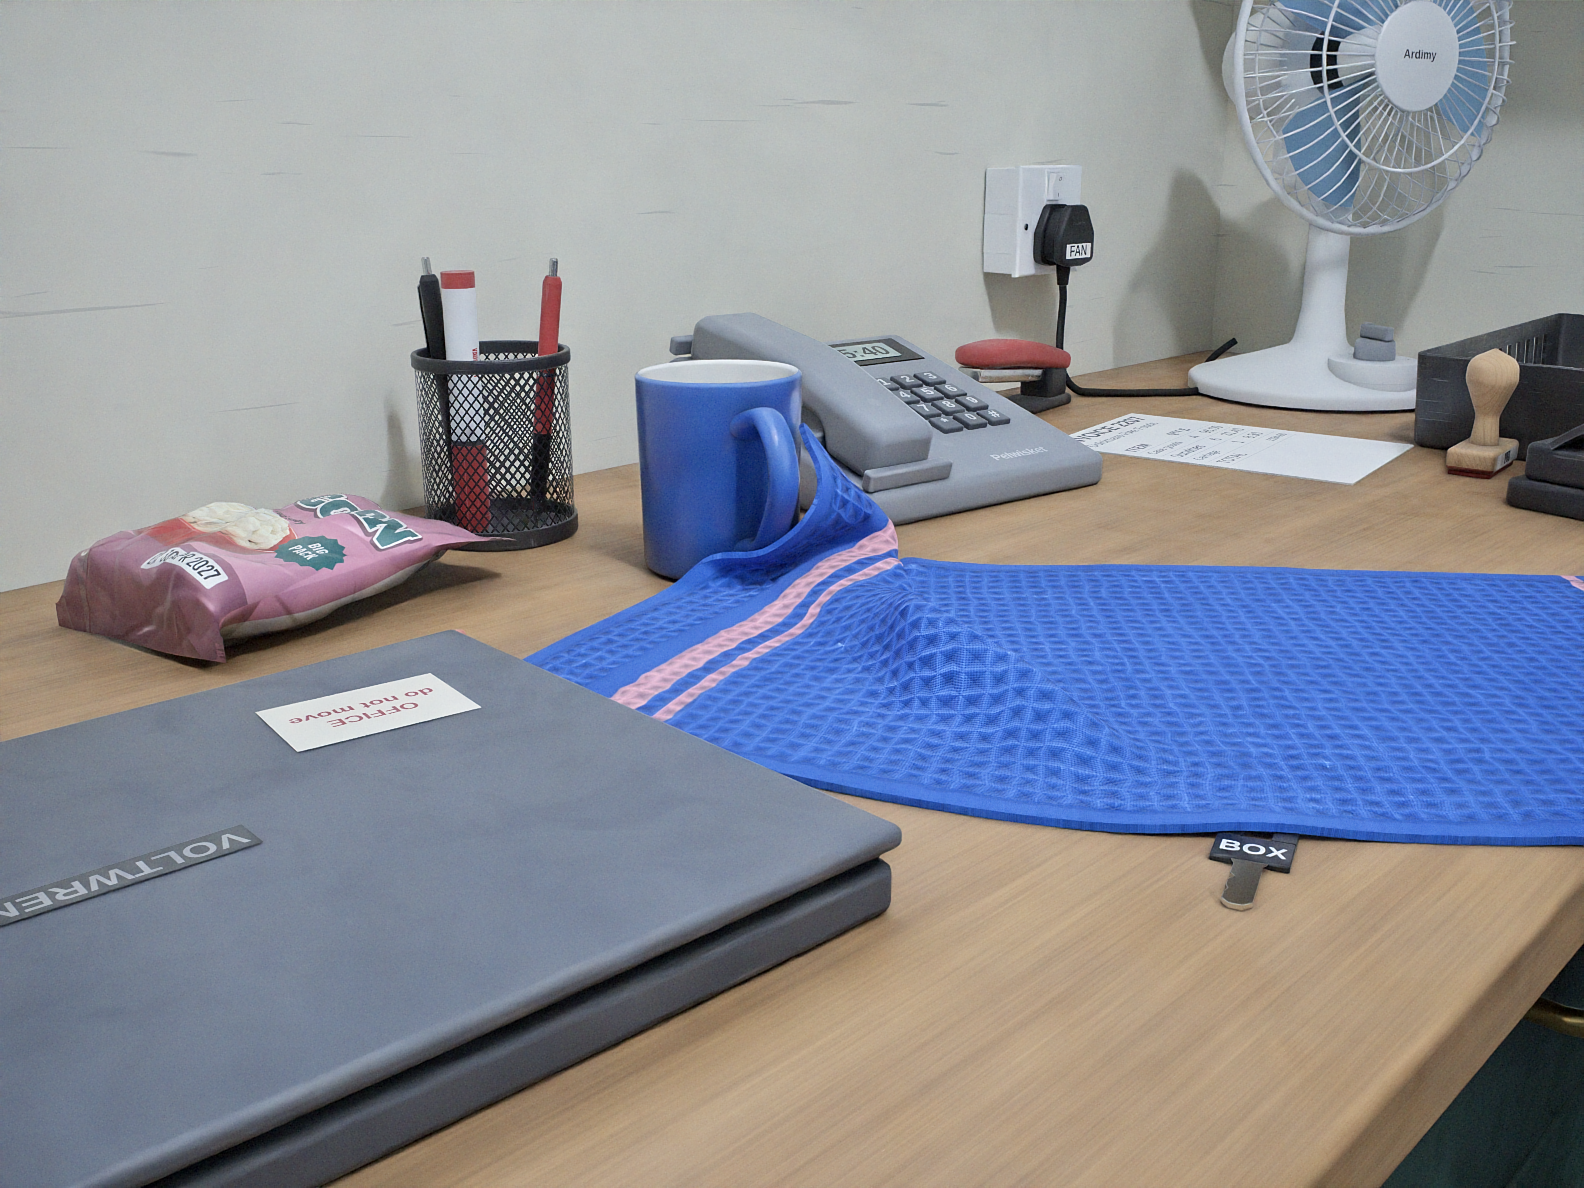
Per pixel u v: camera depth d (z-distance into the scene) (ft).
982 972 1.214
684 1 3.023
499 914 1.129
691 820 1.286
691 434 2.201
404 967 1.056
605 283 3.028
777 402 2.221
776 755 1.620
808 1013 1.158
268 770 1.391
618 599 2.215
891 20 3.476
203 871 1.195
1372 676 1.849
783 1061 1.097
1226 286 4.804
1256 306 4.746
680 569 2.278
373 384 2.691
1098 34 4.085
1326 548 2.473
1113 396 3.945
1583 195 3.993
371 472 2.725
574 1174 0.975
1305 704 1.757
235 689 1.599
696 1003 1.161
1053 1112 1.036
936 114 3.661
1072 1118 1.029
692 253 3.180
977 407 2.992
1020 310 4.080
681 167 3.109
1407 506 2.757
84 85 2.221
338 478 2.678
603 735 1.472
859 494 2.263
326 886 1.172
